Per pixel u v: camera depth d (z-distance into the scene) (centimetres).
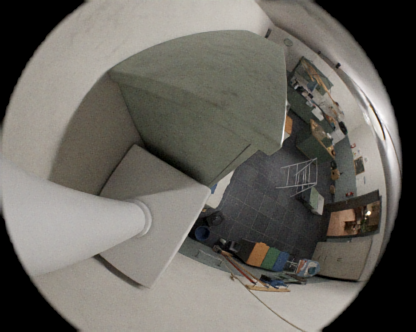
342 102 210.6
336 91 203.1
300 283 93.5
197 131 25.2
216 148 27.1
